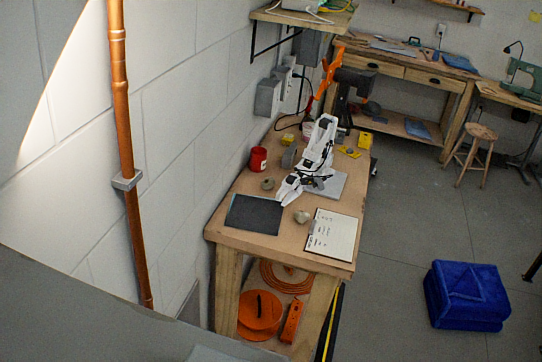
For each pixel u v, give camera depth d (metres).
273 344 1.580
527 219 2.823
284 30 1.488
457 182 3.075
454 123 3.179
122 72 0.500
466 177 3.265
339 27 0.978
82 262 0.563
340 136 1.647
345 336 1.862
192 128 0.866
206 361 0.140
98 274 0.617
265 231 1.127
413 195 2.946
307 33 1.654
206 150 0.992
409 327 1.925
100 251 0.609
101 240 0.605
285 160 1.396
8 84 0.349
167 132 0.749
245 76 1.152
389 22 3.411
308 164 1.208
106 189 0.587
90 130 0.511
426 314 2.002
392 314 1.993
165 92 0.697
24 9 0.338
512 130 3.548
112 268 0.660
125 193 0.619
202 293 1.287
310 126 1.569
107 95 0.528
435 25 3.285
